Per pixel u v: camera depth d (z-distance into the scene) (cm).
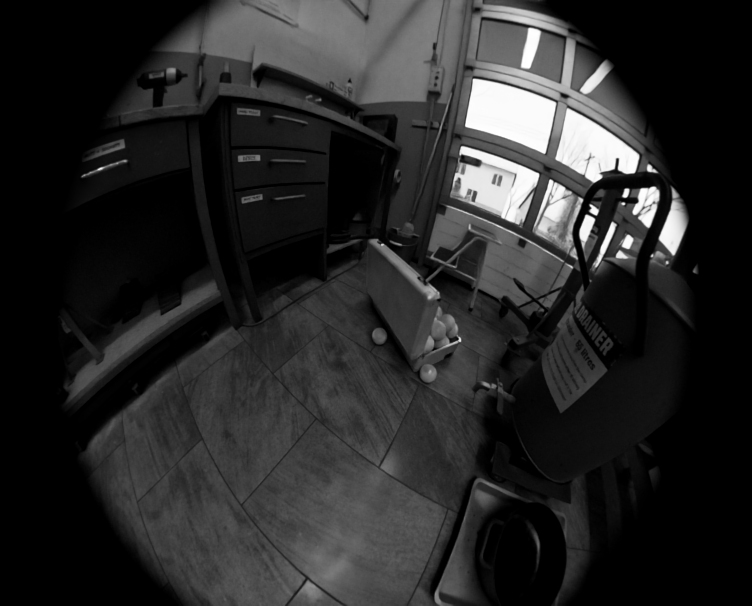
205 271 68.1
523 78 45.2
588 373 20.4
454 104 77.6
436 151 109.4
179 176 34.1
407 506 36.0
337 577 20.8
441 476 42.5
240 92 26.8
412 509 35.4
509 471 33.9
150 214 42.0
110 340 25.4
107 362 20.5
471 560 23.0
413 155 119.9
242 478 33.2
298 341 74.8
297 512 31.2
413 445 49.7
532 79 42.1
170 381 44.4
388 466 44.3
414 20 50.7
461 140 92.3
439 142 104.5
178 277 59.9
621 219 45.1
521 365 80.7
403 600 17.0
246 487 31.8
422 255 148.6
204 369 53.7
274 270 118.0
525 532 24.9
